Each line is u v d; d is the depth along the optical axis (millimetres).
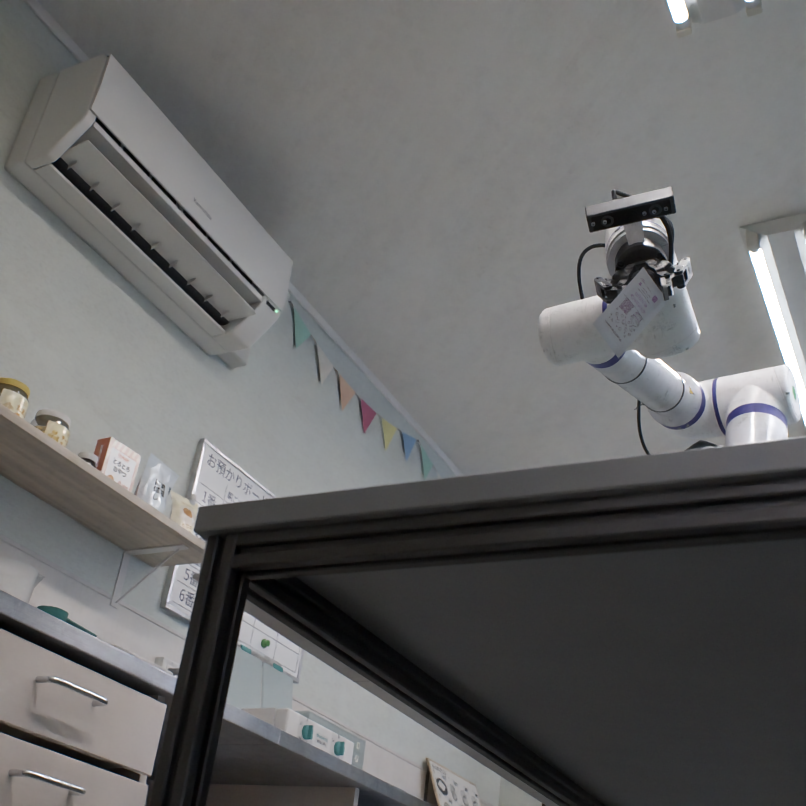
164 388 2760
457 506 818
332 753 2253
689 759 1431
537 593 959
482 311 3402
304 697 3146
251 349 3149
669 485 746
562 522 784
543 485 787
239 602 904
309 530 880
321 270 3312
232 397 3028
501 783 4345
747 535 729
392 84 2617
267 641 2960
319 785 2299
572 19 2388
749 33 2366
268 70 2624
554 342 1717
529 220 2995
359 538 862
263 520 895
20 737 1570
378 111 2701
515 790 4303
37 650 1509
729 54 2421
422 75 2581
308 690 3171
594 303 1690
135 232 2557
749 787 1534
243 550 911
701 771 1483
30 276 2389
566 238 3044
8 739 1442
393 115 2707
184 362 2851
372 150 2825
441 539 816
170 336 2812
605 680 1164
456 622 1054
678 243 3006
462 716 1309
